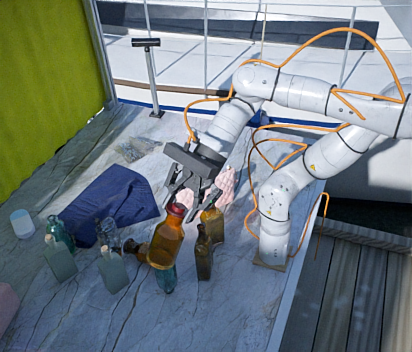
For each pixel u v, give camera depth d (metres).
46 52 1.606
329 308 2.030
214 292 1.239
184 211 0.904
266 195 1.101
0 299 1.096
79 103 1.858
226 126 0.866
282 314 1.179
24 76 1.526
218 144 0.821
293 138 1.794
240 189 1.568
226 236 1.399
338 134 0.893
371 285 2.117
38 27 1.542
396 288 2.098
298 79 0.833
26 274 1.315
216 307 1.201
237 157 1.712
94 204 1.538
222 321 1.168
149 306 1.212
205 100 0.911
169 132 1.865
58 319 1.193
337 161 0.916
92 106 1.971
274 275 1.275
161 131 1.873
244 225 1.432
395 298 2.057
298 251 1.343
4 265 1.345
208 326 1.158
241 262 1.316
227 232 1.412
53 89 1.693
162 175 1.646
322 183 1.579
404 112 0.741
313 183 1.576
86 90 1.905
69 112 1.810
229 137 0.871
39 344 1.139
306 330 1.950
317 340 1.912
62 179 1.653
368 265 2.209
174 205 0.895
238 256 1.334
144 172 1.664
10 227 1.470
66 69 1.733
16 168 1.610
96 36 1.809
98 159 1.739
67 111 1.793
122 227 1.446
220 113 0.876
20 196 1.588
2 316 1.119
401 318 1.976
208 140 0.828
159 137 1.839
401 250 2.223
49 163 1.732
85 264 1.335
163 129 1.884
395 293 2.077
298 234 1.393
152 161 1.715
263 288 1.242
